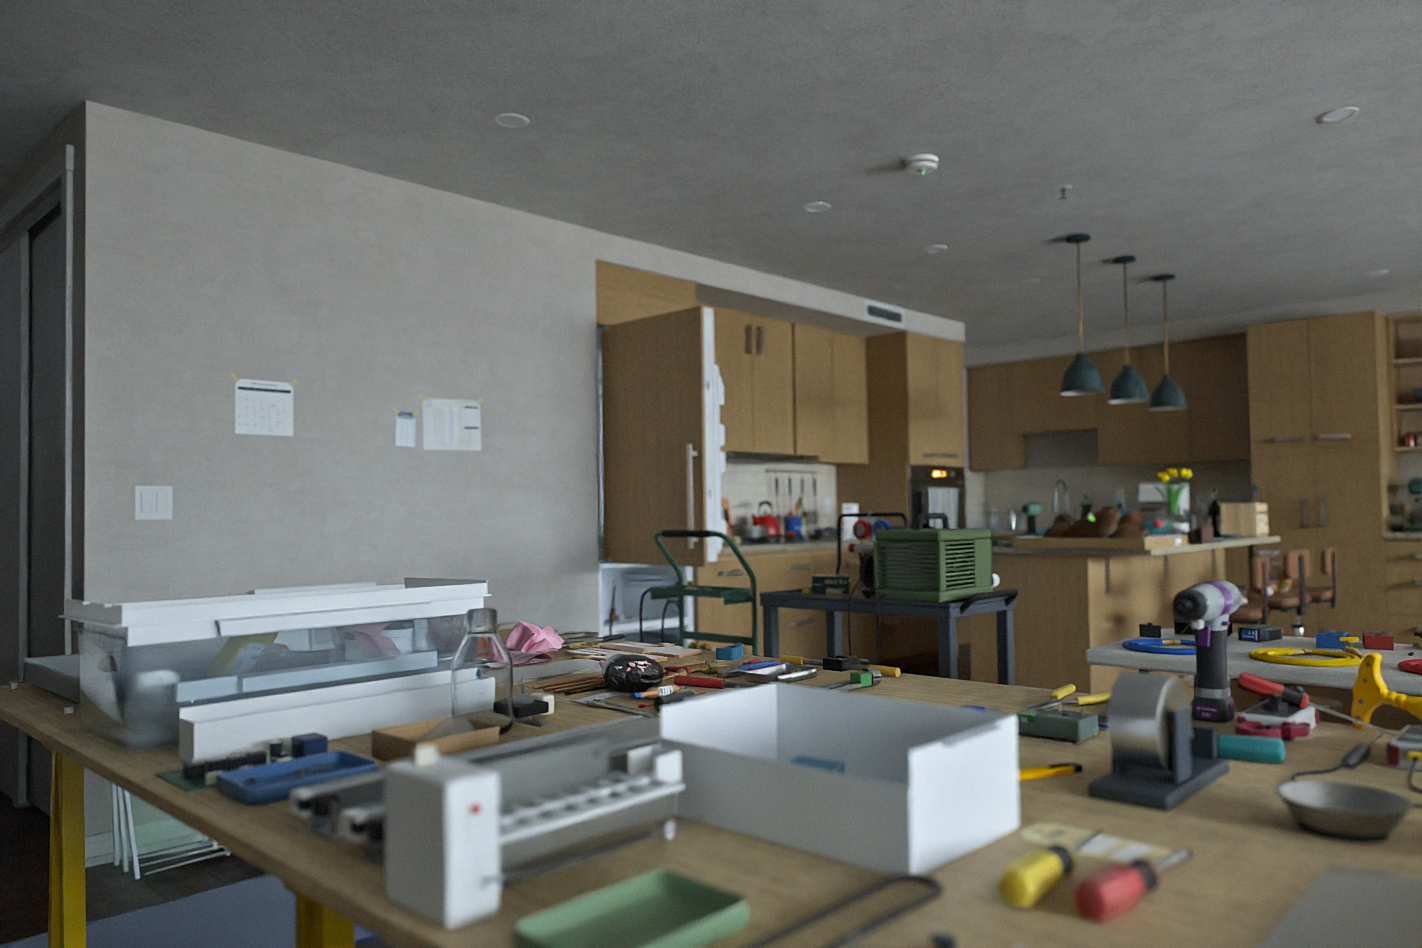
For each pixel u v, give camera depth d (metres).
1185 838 0.908
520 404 4.484
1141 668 2.456
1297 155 3.956
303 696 1.390
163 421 3.404
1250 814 0.975
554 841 0.814
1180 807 1.002
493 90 3.238
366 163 3.886
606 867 0.856
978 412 8.686
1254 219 4.834
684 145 3.748
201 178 3.519
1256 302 6.817
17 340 3.941
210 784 1.139
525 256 4.530
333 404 3.846
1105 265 5.708
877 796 0.835
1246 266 5.784
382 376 3.999
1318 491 6.591
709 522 4.385
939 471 7.162
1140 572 5.099
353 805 0.996
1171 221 4.846
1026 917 0.738
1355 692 1.339
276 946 2.559
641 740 1.175
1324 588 5.498
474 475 4.297
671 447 4.503
